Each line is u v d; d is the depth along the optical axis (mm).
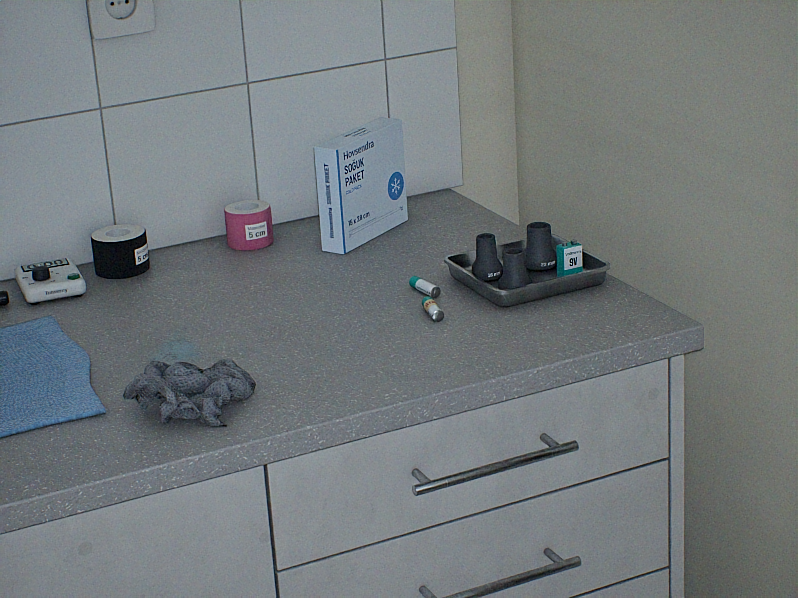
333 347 1958
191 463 1721
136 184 2264
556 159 2410
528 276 2064
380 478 1875
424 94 2409
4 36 2129
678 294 2200
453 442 1902
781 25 1896
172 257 2271
